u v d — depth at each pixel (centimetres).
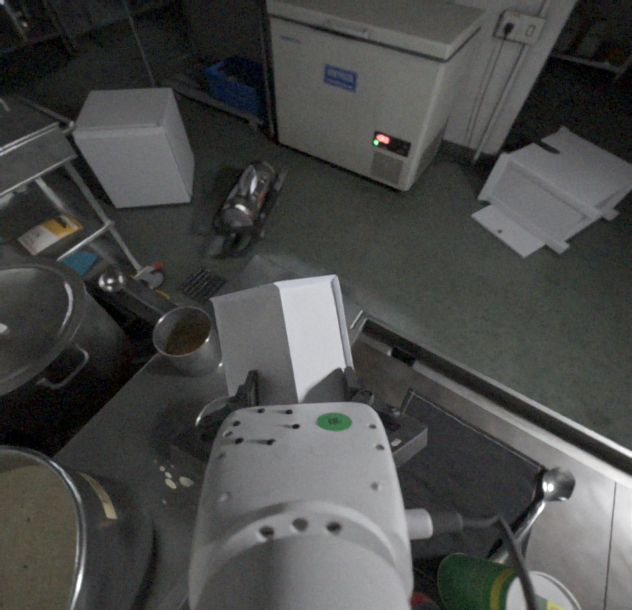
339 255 186.6
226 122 262.3
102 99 181.5
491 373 149.3
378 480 14.9
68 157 105.3
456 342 157.6
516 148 254.0
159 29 367.3
